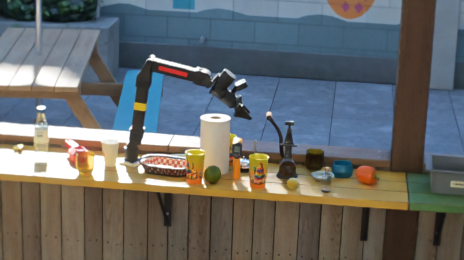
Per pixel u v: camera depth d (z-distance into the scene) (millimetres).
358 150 5148
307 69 10571
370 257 5181
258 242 5215
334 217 5144
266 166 4745
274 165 5061
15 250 5357
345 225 5150
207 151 4879
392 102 9935
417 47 4884
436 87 10412
